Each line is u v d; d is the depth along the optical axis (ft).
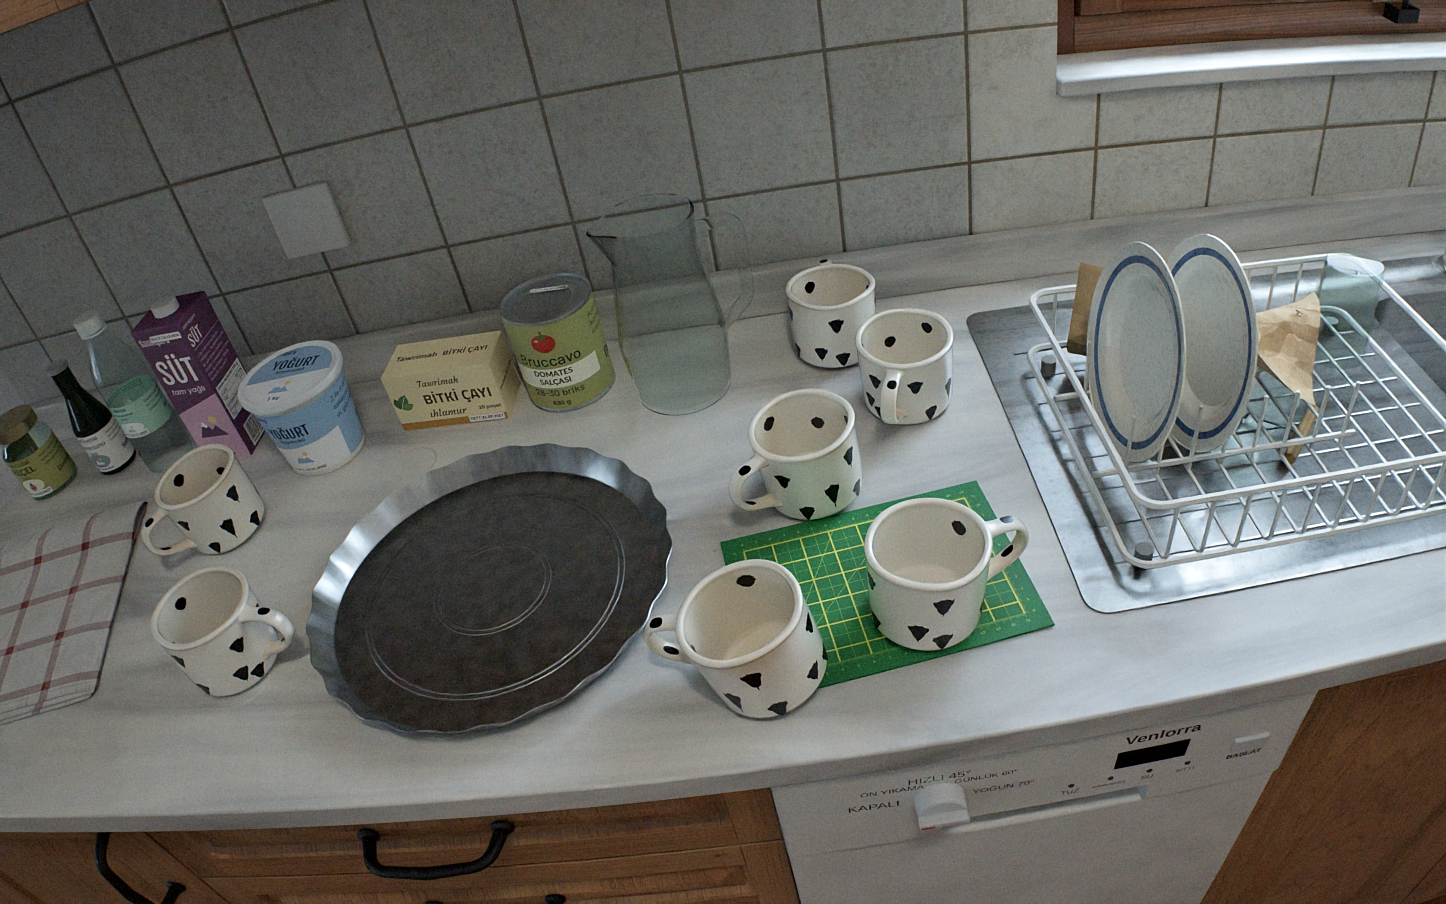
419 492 3.076
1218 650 2.232
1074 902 2.997
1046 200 3.481
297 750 2.393
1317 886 3.441
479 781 2.262
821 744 2.221
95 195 3.172
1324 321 3.053
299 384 3.122
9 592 3.024
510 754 2.313
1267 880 3.328
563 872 2.746
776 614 2.423
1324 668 2.132
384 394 3.655
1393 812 3.045
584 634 2.573
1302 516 2.499
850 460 2.690
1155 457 2.771
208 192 3.221
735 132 3.250
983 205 3.485
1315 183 3.460
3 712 2.580
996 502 2.742
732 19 2.989
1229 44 3.282
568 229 3.453
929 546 2.493
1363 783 2.838
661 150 3.277
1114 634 2.325
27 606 2.952
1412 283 3.263
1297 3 3.197
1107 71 3.163
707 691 2.386
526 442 3.280
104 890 2.858
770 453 2.642
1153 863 2.850
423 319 3.657
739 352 3.508
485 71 3.041
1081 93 3.167
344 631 2.696
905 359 3.205
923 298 3.614
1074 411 2.984
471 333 3.631
